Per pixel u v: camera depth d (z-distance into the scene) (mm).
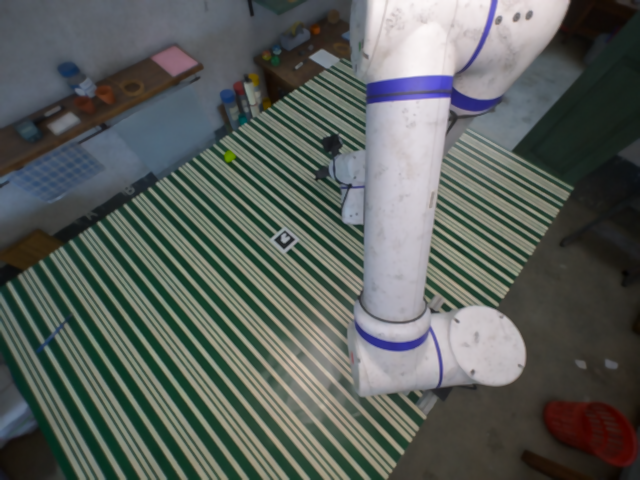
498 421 1486
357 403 768
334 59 1678
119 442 725
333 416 754
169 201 1058
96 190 1514
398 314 482
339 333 850
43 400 766
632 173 1770
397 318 486
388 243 426
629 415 1502
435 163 375
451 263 954
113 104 1143
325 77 1393
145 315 869
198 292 903
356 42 349
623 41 1400
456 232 1008
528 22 306
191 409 759
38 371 798
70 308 877
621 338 1678
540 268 1874
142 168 1629
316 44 1746
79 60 1120
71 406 760
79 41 1084
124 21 1143
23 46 987
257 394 776
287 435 735
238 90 1629
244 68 1695
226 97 1595
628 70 1439
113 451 717
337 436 735
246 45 1607
